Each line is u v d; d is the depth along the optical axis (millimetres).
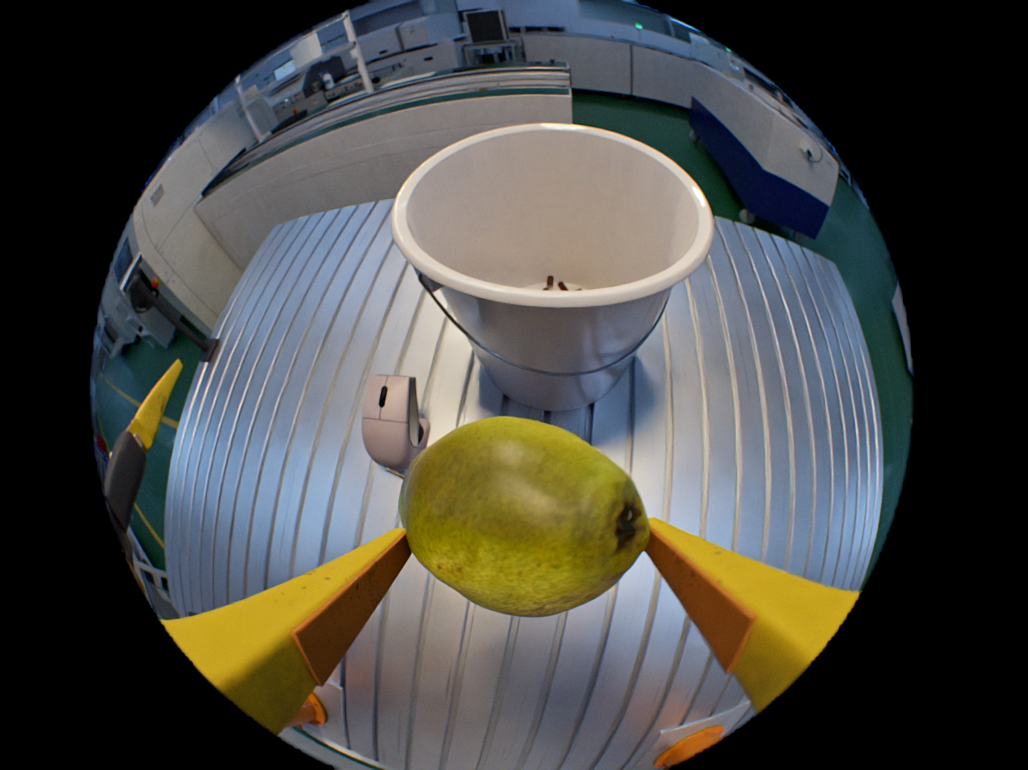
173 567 389
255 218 1263
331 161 1011
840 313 446
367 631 352
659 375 449
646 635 324
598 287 498
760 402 411
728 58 1164
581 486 72
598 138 296
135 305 1034
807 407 397
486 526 70
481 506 72
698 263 201
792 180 1079
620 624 328
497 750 254
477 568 71
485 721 283
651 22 2525
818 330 439
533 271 508
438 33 2048
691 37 1524
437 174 302
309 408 497
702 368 450
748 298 483
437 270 218
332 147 946
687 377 443
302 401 510
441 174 306
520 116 835
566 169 350
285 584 52
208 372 577
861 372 386
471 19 1564
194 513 442
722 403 420
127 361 2223
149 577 887
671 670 292
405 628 353
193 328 1930
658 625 318
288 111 1813
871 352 1148
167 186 727
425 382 488
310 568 394
